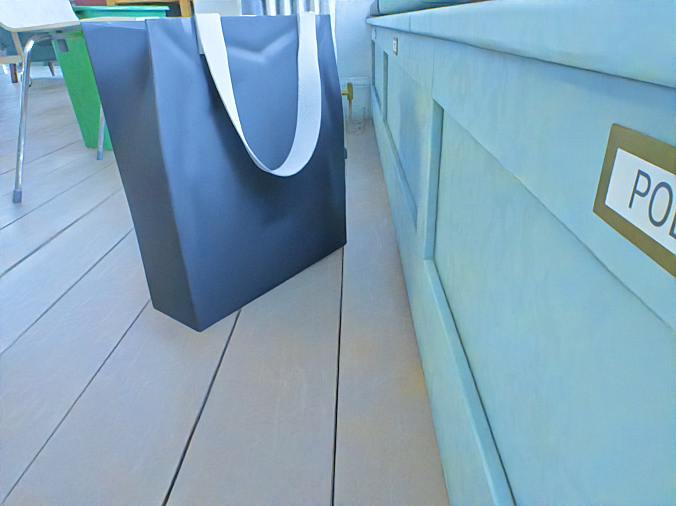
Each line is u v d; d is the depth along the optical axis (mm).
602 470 187
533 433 260
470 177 393
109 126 653
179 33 577
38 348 709
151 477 497
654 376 153
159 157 607
